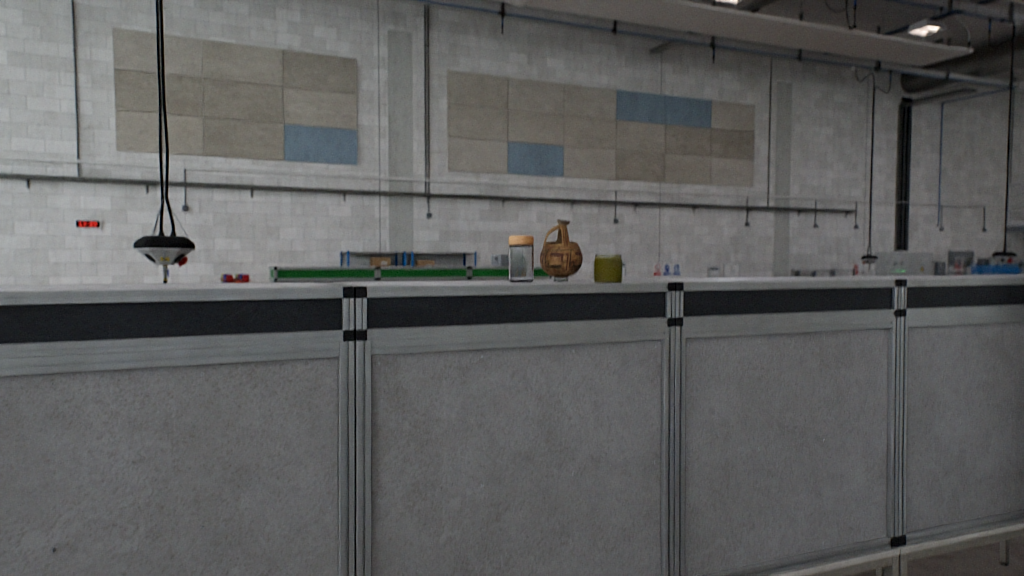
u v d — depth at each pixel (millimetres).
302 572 1901
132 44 11090
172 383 1758
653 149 15078
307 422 1892
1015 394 3106
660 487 2368
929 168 18597
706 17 11735
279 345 1842
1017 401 3112
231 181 11744
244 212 11839
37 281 10717
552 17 12125
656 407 2352
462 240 13421
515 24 13727
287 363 1867
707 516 2452
